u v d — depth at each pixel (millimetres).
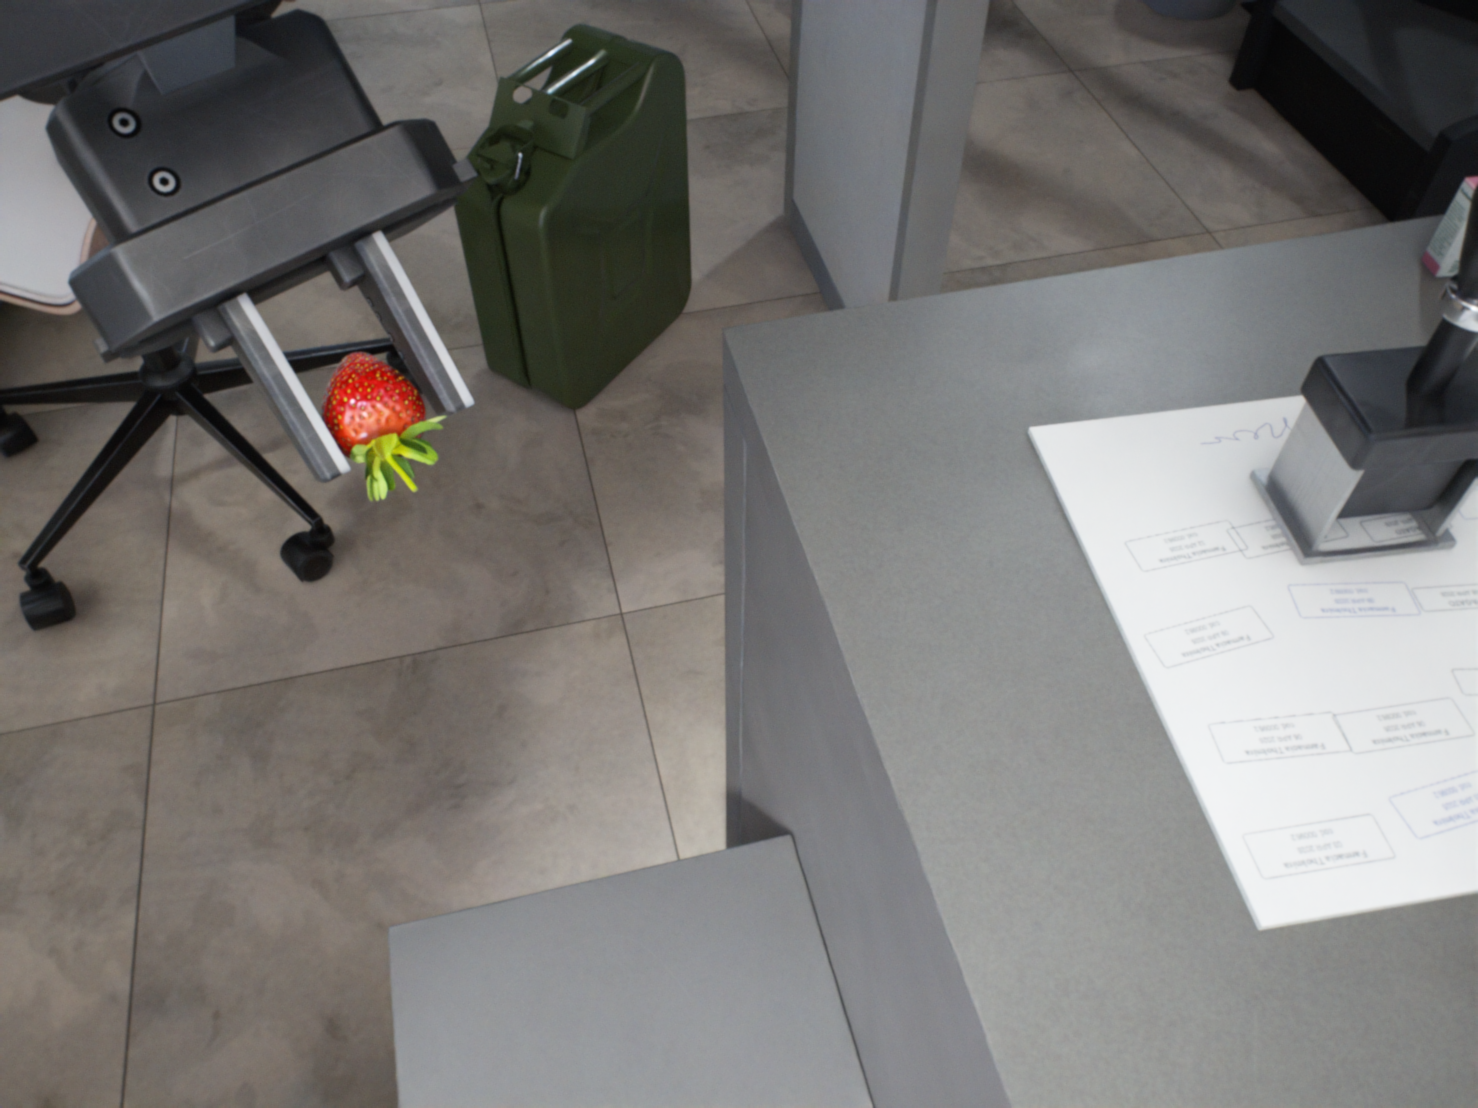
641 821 1379
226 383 1684
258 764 1424
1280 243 557
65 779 1409
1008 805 367
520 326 1708
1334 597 417
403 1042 523
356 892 1321
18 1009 1236
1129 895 349
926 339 510
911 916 383
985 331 514
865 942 463
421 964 545
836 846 484
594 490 1718
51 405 1825
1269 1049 321
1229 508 444
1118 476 455
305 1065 1202
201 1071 1198
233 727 1457
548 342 1695
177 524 1670
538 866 1342
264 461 1592
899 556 432
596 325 1749
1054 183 2234
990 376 495
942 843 359
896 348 507
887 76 1522
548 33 2597
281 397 355
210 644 1537
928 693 394
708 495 1712
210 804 1390
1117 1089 314
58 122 321
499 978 541
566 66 1650
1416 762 375
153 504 1694
